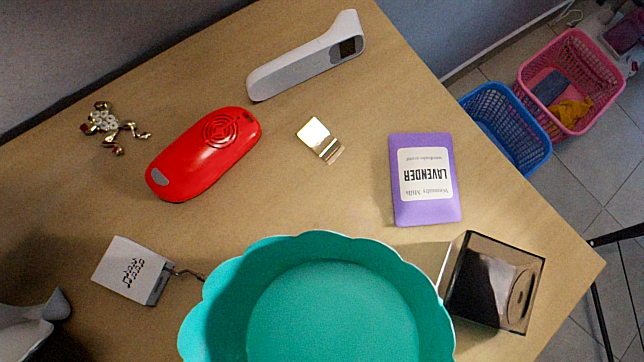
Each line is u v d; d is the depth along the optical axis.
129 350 0.186
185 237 0.244
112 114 0.222
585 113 1.584
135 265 0.198
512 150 1.406
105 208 0.204
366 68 0.404
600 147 1.635
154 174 0.230
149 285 0.201
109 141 0.215
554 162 1.489
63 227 0.178
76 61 0.195
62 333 0.157
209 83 0.292
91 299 0.179
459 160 0.437
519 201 0.462
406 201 0.374
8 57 0.143
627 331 1.403
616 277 1.462
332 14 0.396
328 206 0.337
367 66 0.405
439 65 1.115
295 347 0.271
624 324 1.407
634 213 1.615
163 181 0.233
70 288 0.170
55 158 0.185
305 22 0.373
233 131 0.285
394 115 0.408
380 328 0.324
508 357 0.387
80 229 0.187
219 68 0.302
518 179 0.471
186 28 0.290
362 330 0.313
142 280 0.198
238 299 0.229
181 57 0.279
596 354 1.302
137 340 0.192
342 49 0.373
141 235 0.219
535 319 0.420
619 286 1.455
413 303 0.329
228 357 0.213
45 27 0.158
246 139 0.293
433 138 0.419
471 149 0.450
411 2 0.686
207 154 0.262
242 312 0.240
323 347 0.286
